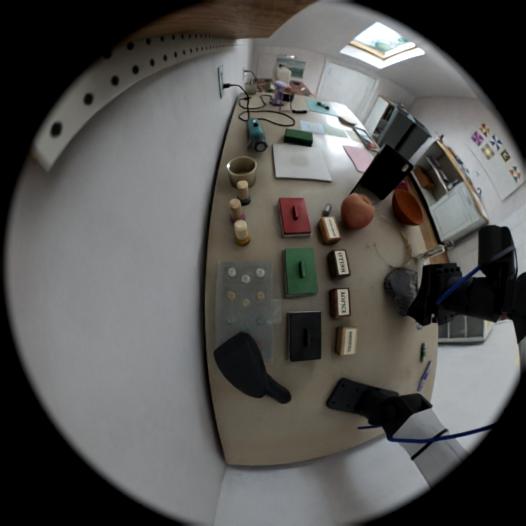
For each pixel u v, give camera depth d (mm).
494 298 62
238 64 428
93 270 69
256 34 98
